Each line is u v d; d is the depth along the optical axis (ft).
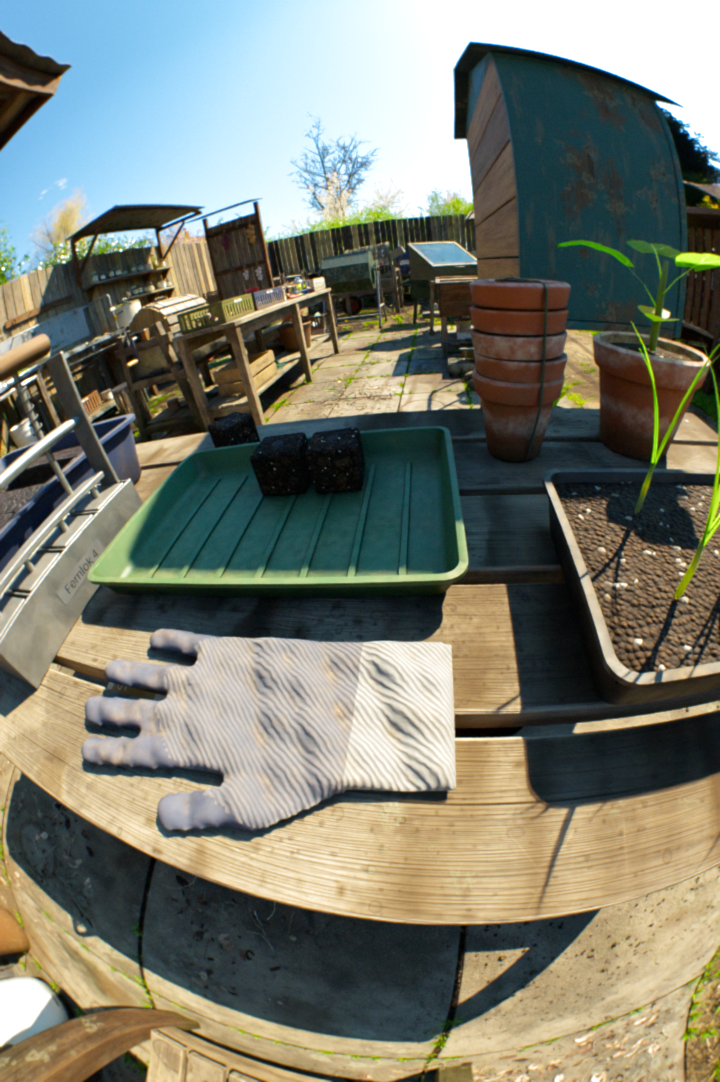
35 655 0.671
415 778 0.499
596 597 0.553
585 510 0.771
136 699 0.655
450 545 0.863
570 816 0.434
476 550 0.907
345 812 0.485
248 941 1.286
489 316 0.913
